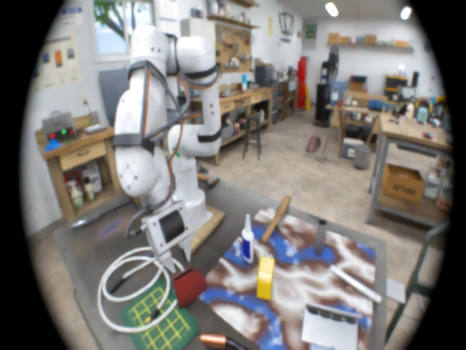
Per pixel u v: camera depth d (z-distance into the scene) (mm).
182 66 469
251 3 4078
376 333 386
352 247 605
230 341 380
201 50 455
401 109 5022
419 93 5980
